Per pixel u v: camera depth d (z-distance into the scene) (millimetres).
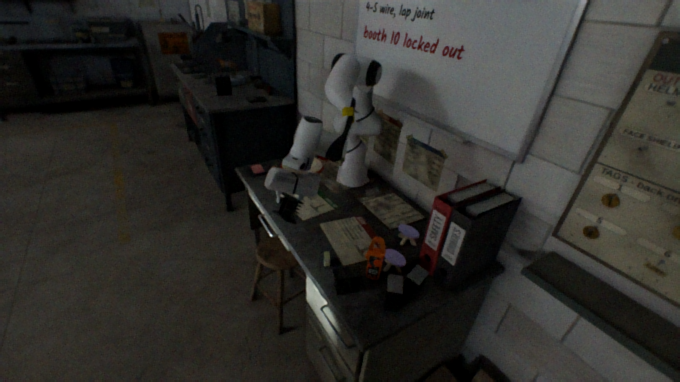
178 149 3773
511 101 1112
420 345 1260
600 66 890
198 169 3395
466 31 1191
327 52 2050
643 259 888
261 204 1579
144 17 4936
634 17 809
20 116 4377
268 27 2414
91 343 1728
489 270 1274
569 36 920
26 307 1892
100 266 2189
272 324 1882
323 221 1487
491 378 1384
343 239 1383
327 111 2233
